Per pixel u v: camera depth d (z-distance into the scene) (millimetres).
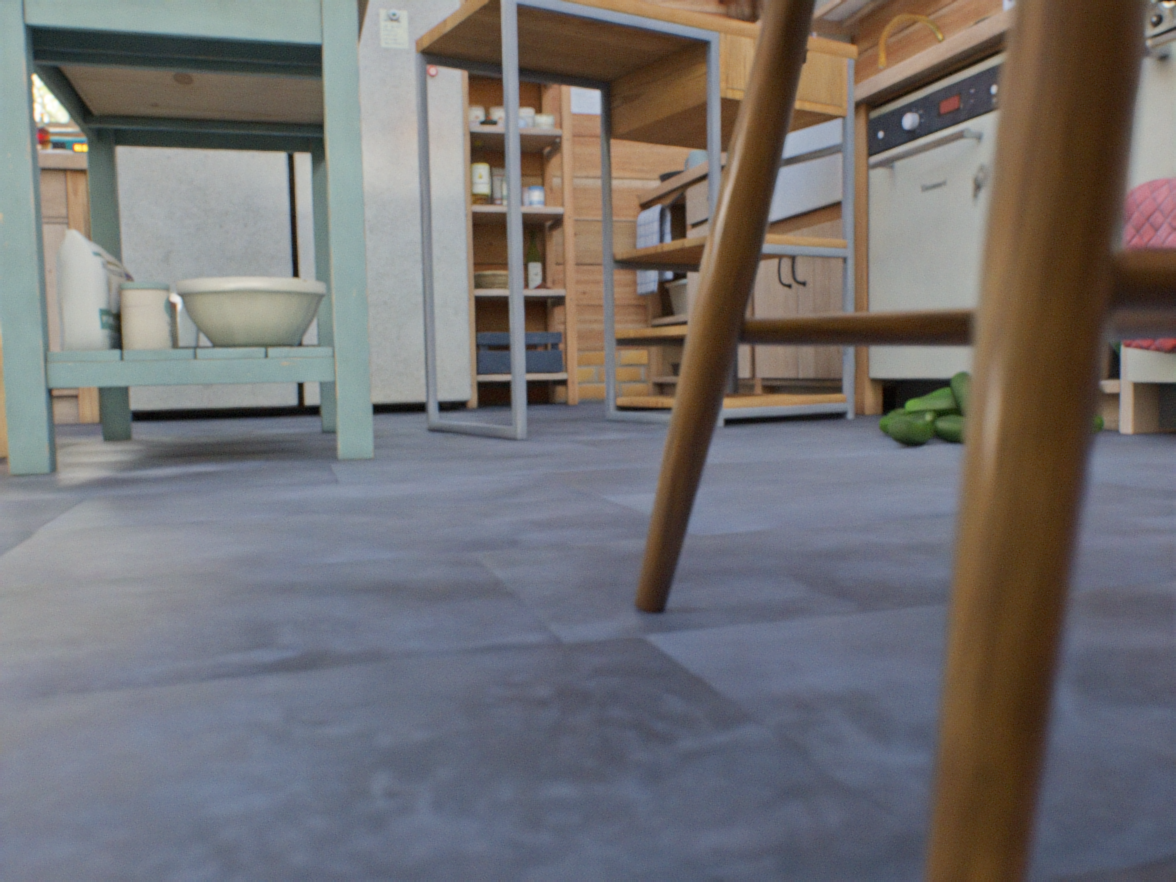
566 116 4048
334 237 1748
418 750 414
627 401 2829
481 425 2326
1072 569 242
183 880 312
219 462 1792
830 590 687
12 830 349
